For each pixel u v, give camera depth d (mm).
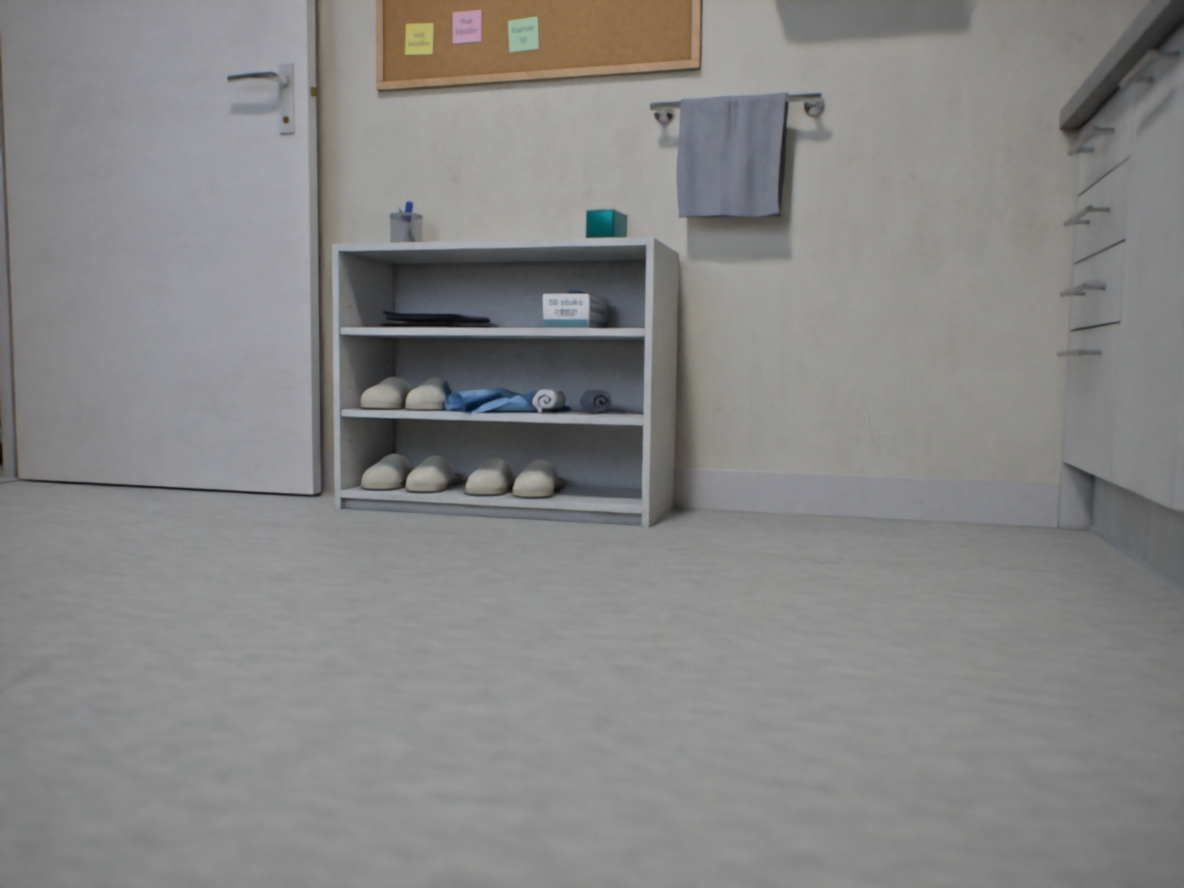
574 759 843
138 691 1001
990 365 2137
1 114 2645
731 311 2278
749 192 2164
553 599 1416
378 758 839
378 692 1007
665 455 2211
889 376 2196
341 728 907
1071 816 747
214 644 1170
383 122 2472
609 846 691
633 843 696
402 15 2421
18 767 811
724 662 1125
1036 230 2090
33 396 2642
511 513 2154
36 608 1326
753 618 1324
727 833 713
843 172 2186
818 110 2180
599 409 2351
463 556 1722
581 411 2290
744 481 2291
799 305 2236
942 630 1275
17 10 2552
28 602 1358
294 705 966
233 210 2430
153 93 2463
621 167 2319
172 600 1380
